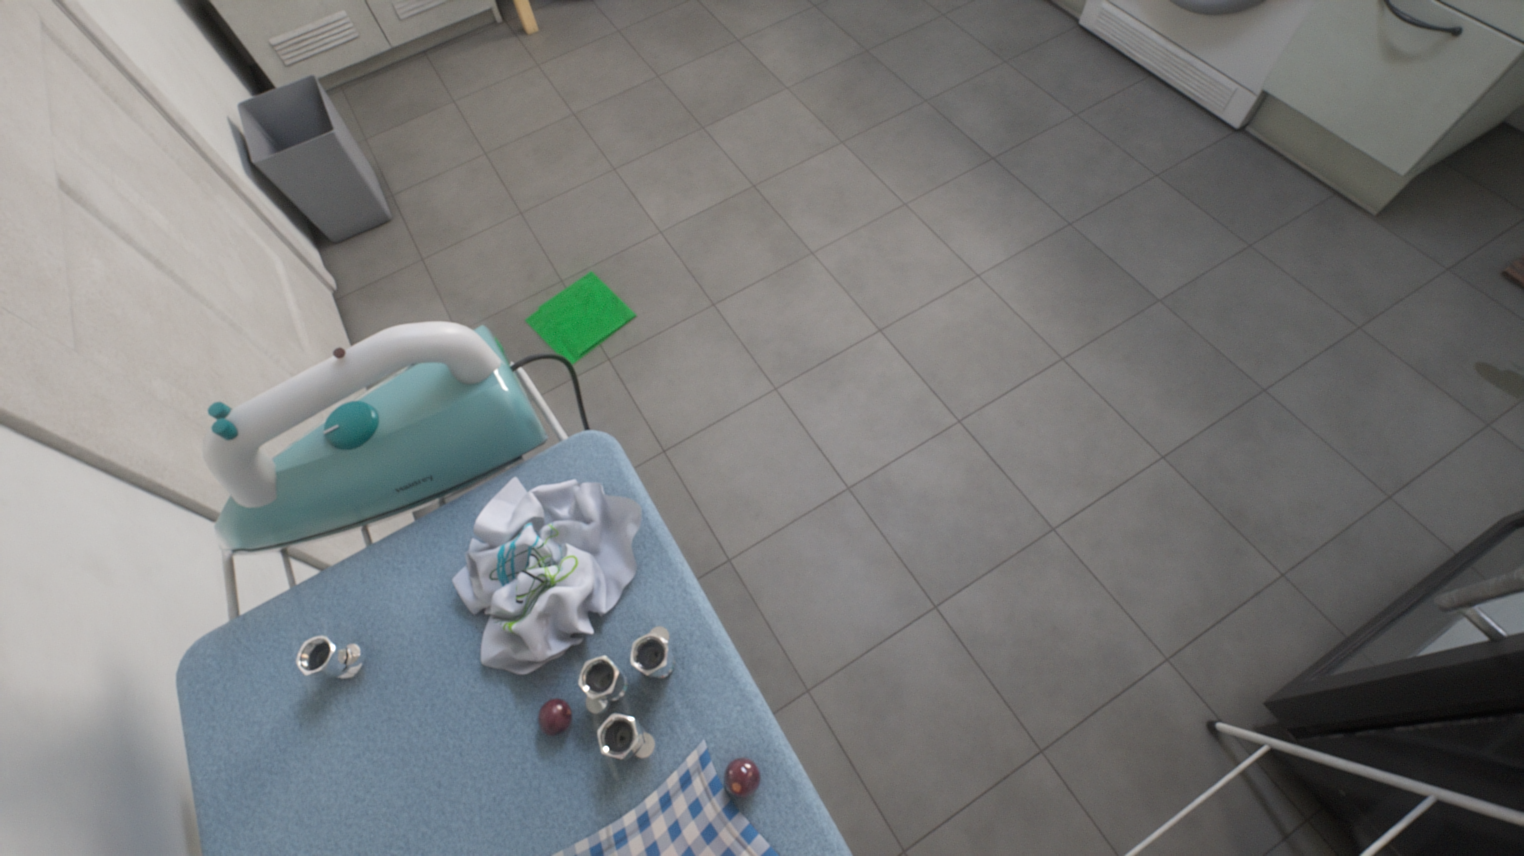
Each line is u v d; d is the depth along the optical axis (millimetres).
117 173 1084
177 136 1403
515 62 2301
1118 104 1973
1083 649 1298
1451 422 1447
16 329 695
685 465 1547
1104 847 1150
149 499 744
